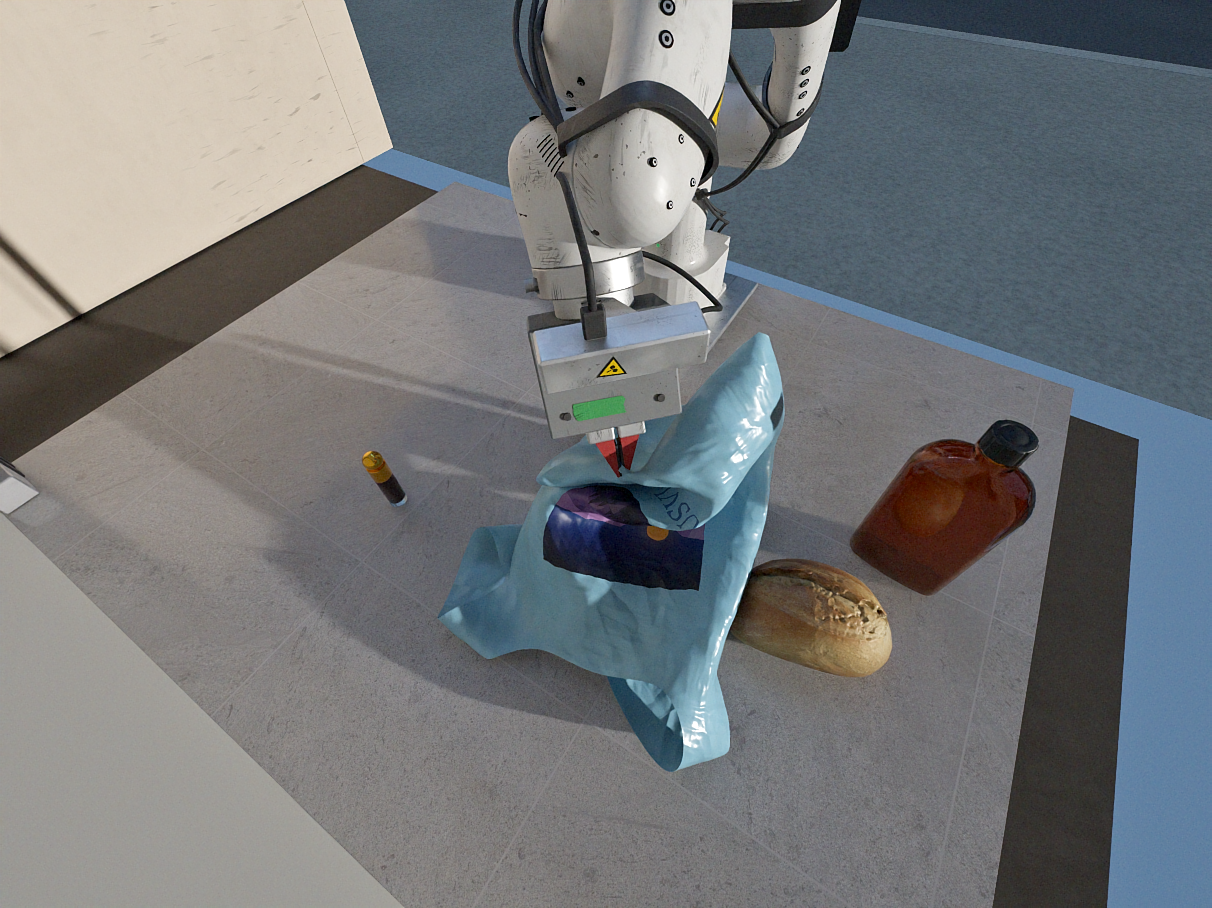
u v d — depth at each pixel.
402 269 0.873
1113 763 1.096
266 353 0.757
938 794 0.430
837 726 0.460
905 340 0.750
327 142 2.507
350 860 0.402
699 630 0.442
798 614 0.443
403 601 0.534
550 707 0.473
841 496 0.599
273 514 0.598
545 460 0.636
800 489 0.605
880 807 0.425
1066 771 1.089
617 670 0.451
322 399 0.702
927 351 0.736
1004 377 0.704
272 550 0.571
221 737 0.447
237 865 0.287
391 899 0.390
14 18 1.588
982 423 0.658
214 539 0.580
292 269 2.184
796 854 0.408
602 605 0.471
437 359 0.744
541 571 0.503
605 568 0.485
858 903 0.391
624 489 0.490
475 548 0.557
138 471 0.637
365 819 0.426
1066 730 1.133
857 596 0.451
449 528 0.583
